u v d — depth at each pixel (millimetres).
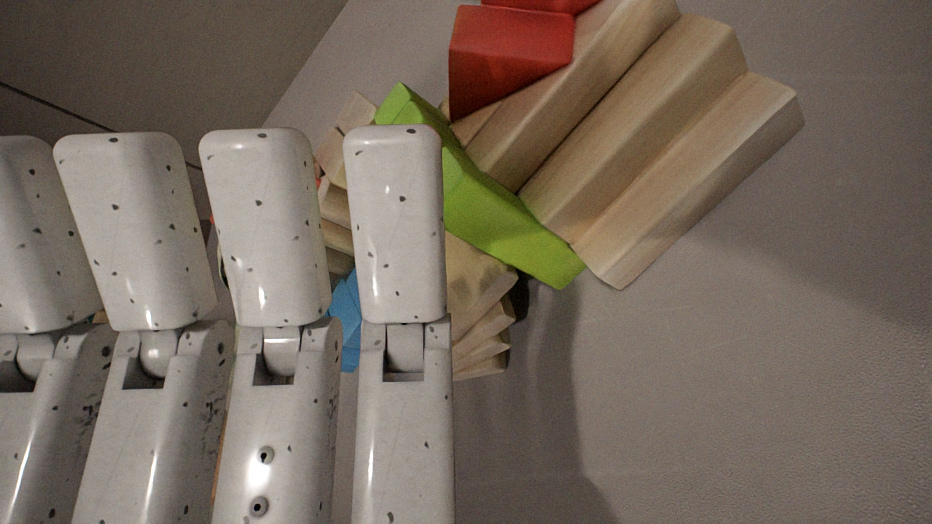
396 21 427
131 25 581
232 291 64
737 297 136
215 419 71
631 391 150
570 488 154
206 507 68
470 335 172
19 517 59
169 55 620
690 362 139
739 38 164
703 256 147
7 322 64
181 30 596
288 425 63
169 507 60
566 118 148
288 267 62
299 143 60
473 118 166
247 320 65
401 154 56
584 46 135
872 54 131
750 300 133
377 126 57
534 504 161
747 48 160
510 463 174
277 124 638
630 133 137
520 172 157
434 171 59
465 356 184
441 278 65
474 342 177
